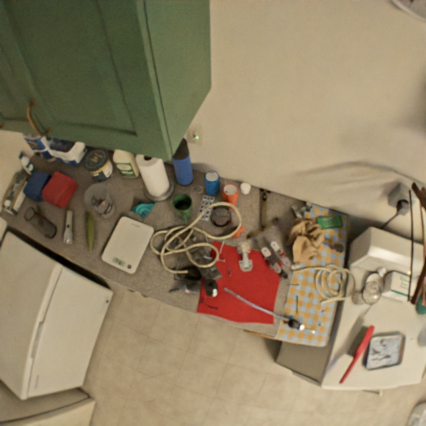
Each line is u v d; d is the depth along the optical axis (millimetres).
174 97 507
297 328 867
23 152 1228
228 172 1155
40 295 990
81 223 1099
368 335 792
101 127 569
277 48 553
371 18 346
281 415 1373
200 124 931
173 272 991
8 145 1075
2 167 1077
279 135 851
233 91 744
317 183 1005
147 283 981
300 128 787
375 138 680
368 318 878
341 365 796
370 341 811
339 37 446
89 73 400
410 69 406
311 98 663
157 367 1580
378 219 1046
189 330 1715
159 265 1015
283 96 697
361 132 689
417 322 831
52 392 1020
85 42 326
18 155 1190
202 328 1723
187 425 1352
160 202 1143
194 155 1121
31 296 983
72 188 1149
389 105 548
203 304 944
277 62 595
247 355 1624
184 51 462
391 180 801
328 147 810
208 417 1391
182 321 1746
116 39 316
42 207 1142
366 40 413
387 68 450
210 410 1421
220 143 996
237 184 1180
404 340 784
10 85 459
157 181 1041
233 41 575
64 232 1078
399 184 783
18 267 1048
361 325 868
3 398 602
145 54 340
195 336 1695
